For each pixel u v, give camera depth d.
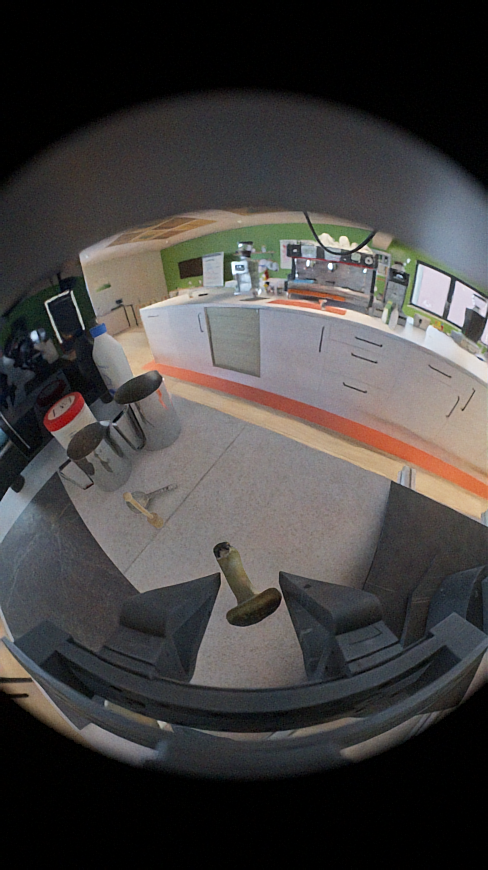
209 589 0.085
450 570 0.131
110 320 4.648
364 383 1.344
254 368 1.900
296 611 0.073
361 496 0.295
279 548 0.255
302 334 1.380
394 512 0.231
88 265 3.017
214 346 1.971
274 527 0.279
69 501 0.310
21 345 0.223
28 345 0.240
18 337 0.208
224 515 0.298
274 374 1.805
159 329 2.200
